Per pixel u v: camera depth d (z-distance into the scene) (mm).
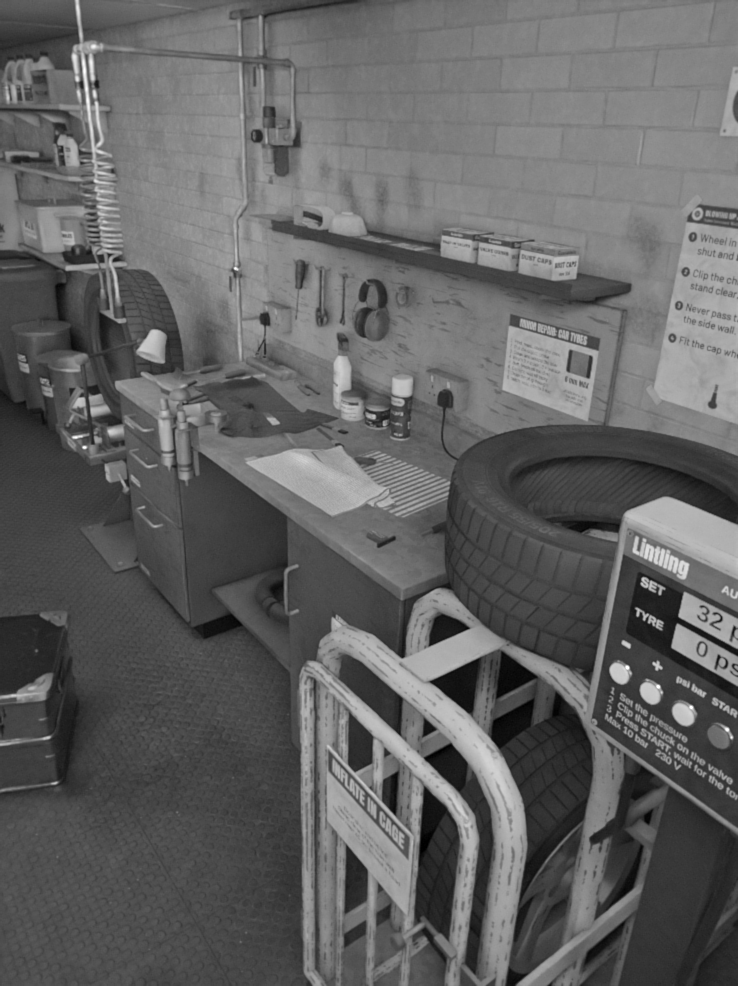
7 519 3799
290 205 2855
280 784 2335
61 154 4307
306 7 2511
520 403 2129
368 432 2497
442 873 1571
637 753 908
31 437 4767
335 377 2659
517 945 1674
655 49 1612
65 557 3491
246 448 2344
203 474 2697
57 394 4455
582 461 1693
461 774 2088
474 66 2009
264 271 3119
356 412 2579
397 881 1278
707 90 1546
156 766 2384
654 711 873
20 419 5041
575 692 1219
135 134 3824
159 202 3781
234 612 2764
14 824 2174
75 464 4421
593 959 1799
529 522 1229
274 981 1800
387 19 2226
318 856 1630
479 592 1298
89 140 4346
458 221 2184
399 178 2341
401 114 2270
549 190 1909
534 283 1742
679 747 856
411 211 2332
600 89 1735
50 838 2135
